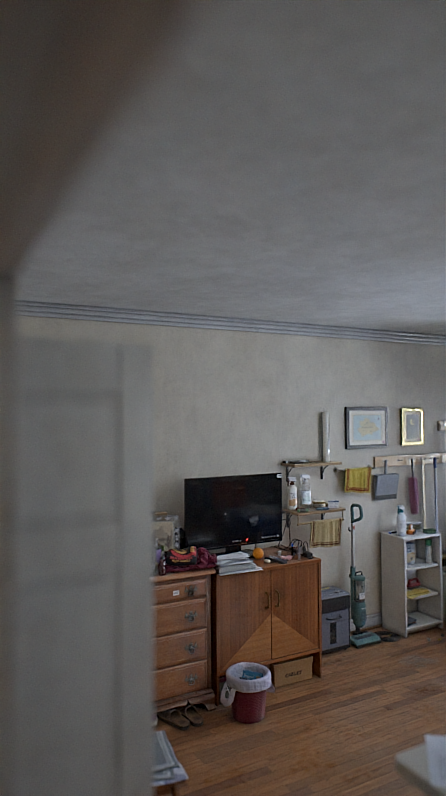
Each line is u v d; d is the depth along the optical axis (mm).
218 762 3012
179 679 3470
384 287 3263
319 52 1123
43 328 3694
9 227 600
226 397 4302
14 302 817
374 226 2184
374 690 3779
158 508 4018
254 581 3740
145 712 1258
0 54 317
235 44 1097
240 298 3558
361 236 2308
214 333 4273
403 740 3204
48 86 348
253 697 3378
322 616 4324
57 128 392
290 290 3330
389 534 4844
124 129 1425
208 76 1202
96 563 1198
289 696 3705
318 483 4671
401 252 2544
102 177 1715
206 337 4241
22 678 1099
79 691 1168
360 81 1223
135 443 1264
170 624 3456
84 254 2549
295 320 4429
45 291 3322
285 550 4231
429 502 5249
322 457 4700
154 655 3402
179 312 4046
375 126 1417
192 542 3880
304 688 3811
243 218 2086
